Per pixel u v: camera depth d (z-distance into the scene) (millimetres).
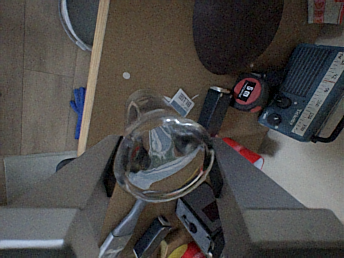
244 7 224
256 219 54
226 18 231
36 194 61
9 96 753
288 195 67
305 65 417
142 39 218
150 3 205
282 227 52
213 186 86
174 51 252
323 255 52
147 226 414
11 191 918
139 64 230
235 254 60
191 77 292
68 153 1005
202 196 411
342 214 470
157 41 231
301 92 418
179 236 491
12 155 855
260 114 491
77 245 51
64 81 846
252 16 239
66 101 889
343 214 468
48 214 52
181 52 259
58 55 789
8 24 662
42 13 701
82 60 851
